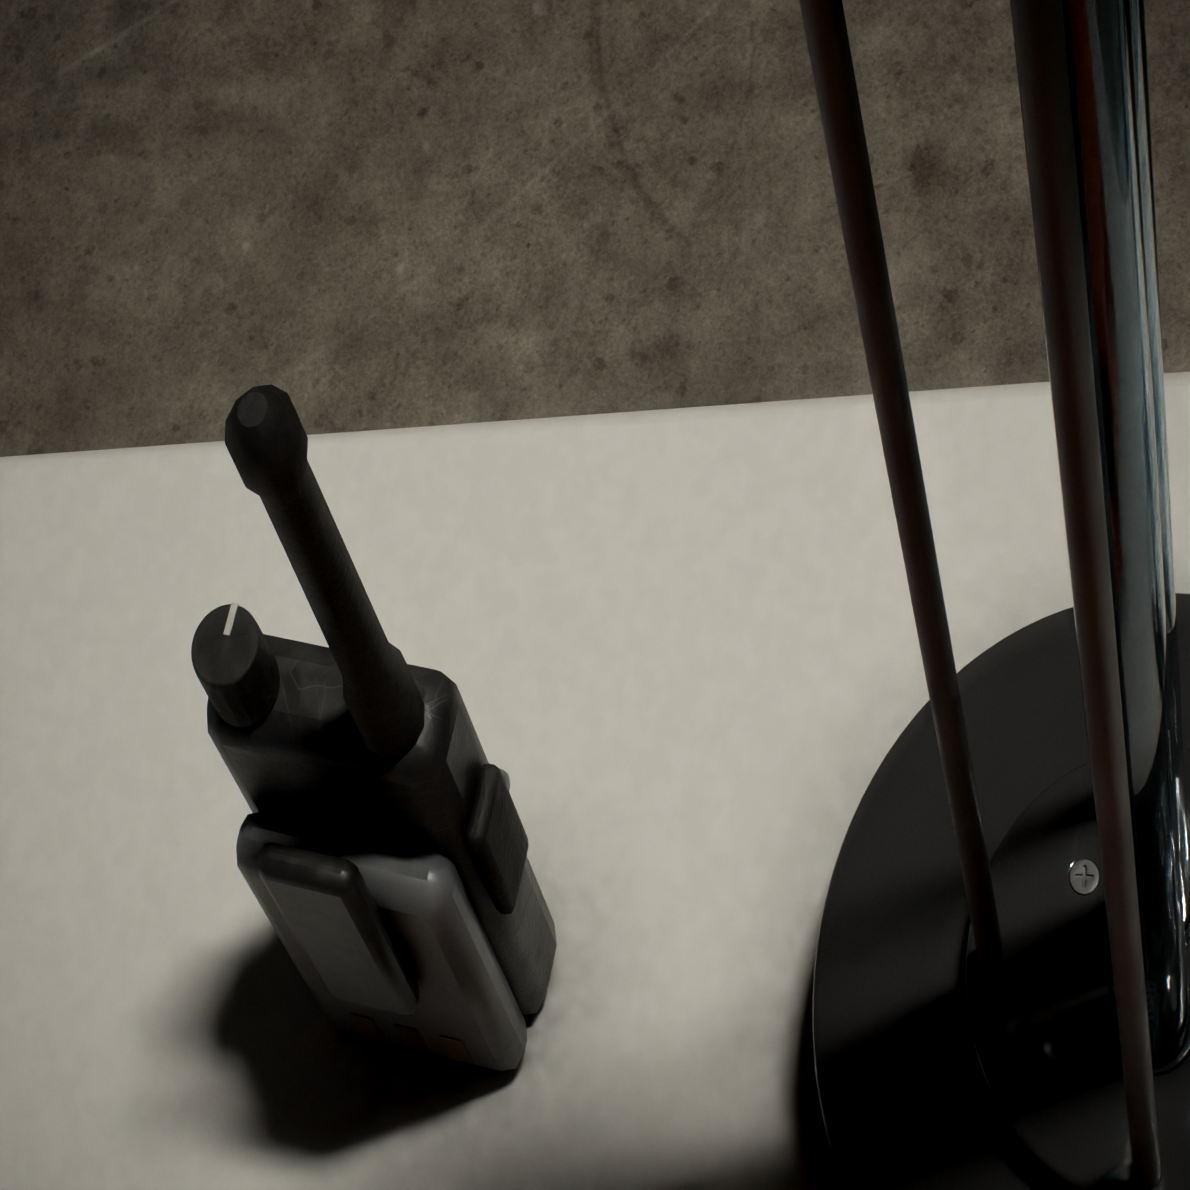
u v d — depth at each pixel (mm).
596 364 1879
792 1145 689
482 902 662
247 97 2019
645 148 1933
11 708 780
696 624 746
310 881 623
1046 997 641
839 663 733
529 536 766
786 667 736
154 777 763
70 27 2076
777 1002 703
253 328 1946
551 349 1890
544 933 703
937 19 1921
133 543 791
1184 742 668
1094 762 477
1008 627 727
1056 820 656
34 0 2092
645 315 1885
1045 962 645
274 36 2034
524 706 747
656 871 723
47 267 2001
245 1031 730
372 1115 715
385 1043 721
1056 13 337
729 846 721
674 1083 701
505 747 744
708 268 1888
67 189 2022
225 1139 721
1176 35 1878
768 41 1944
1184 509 729
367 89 1999
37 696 779
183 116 2025
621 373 1872
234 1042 730
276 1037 728
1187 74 1865
